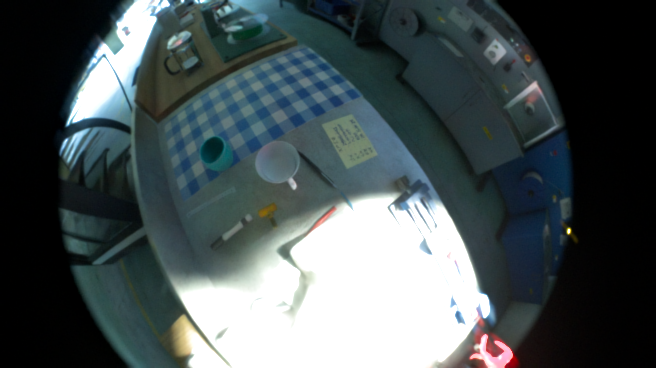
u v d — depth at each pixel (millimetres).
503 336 713
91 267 783
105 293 761
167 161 424
